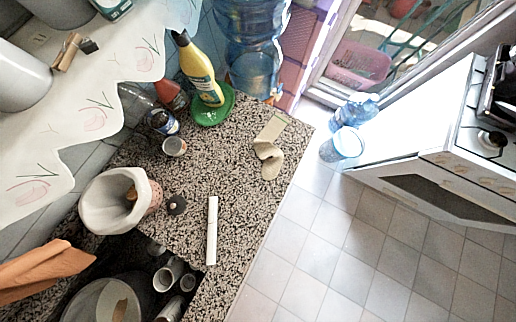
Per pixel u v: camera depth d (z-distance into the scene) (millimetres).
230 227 520
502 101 632
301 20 623
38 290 372
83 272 530
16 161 220
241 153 582
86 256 426
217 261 496
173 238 513
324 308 1206
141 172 450
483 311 1197
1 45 192
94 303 576
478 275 1255
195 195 546
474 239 1318
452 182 764
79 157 440
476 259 1282
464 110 659
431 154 687
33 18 267
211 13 618
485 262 1277
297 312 1200
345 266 1274
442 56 873
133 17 267
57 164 264
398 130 960
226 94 640
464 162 636
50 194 276
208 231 498
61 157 403
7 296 316
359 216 1367
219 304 469
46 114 226
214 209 515
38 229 433
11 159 215
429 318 1188
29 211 260
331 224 1352
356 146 1169
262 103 632
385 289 1235
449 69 817
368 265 1275
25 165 230
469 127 625
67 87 234
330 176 1452
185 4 334
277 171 560
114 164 525
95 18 268
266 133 596
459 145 630
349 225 1349
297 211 1378
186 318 460
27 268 310
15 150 214
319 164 1480
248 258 498
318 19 582
